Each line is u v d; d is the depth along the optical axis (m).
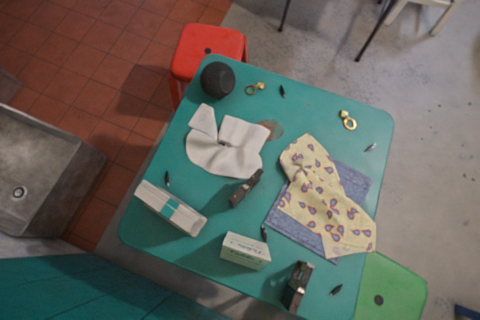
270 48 1.708
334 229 0.658
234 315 1.240
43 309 0.615
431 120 1.583
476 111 1.610
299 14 1.800
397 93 1.633
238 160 0.707
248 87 0.787
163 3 1.795
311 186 0.679
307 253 0.650
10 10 1.740
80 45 1.672
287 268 0.638
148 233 0.653
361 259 0.649
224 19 1.768
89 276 0.959
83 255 1.186
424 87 1.652
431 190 1.451
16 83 1.539
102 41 1.686
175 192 0.686
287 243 0.655
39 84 1.580
